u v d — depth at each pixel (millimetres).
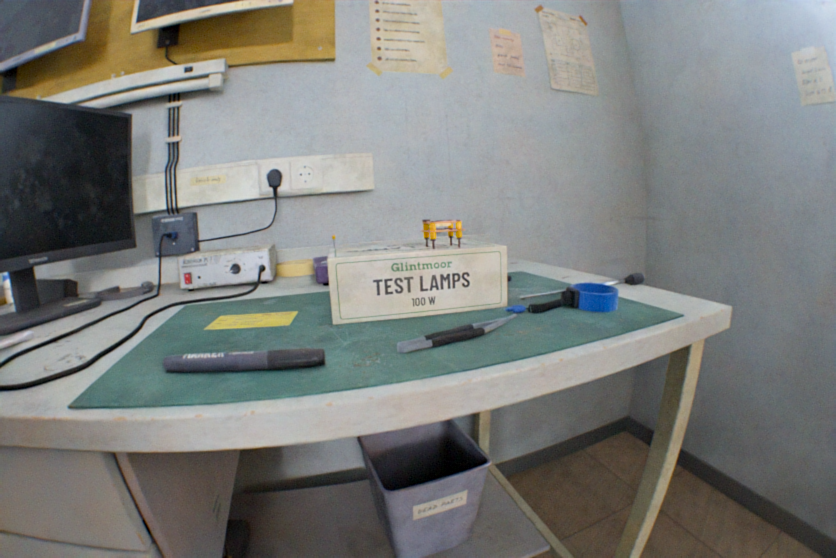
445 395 252
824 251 536
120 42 676
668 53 915
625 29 1062
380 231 953
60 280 610
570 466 1174
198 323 425
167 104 752
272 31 784
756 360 760
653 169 1113
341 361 297
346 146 899
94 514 220
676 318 332
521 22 960
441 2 893
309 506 838
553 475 1144
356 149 906
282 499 859
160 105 758
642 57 1031
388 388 251
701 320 326
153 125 762
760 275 746
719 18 679
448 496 631
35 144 425
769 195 687
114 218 630
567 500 1005
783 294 671
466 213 1004
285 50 803
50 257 480
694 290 999
